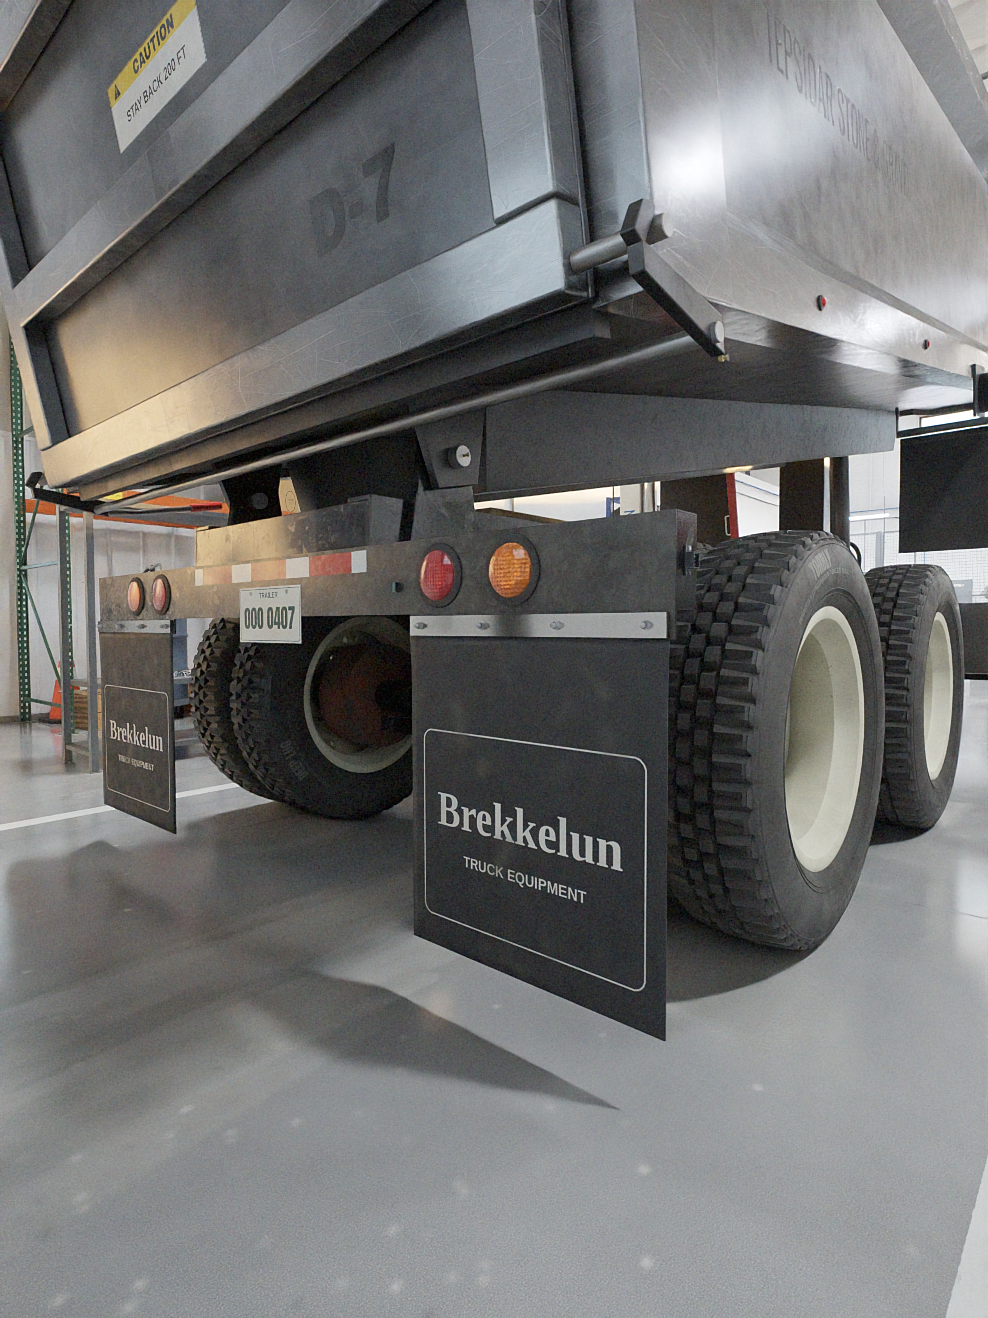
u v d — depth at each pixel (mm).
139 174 1689
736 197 1472
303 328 1432
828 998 1548
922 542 4686
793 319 1450
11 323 2396
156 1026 1450
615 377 2016
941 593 2700
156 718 2413
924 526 4676
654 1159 1085
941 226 3001
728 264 1210
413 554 1546
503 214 1075
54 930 1909
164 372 1952
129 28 1696
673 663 1553
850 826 1952
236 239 1614
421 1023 1457
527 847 1351
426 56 1178
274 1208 996
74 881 2275
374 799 2983
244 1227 965
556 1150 1104
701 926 1919
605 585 1226
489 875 1418
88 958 1747
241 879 2287
